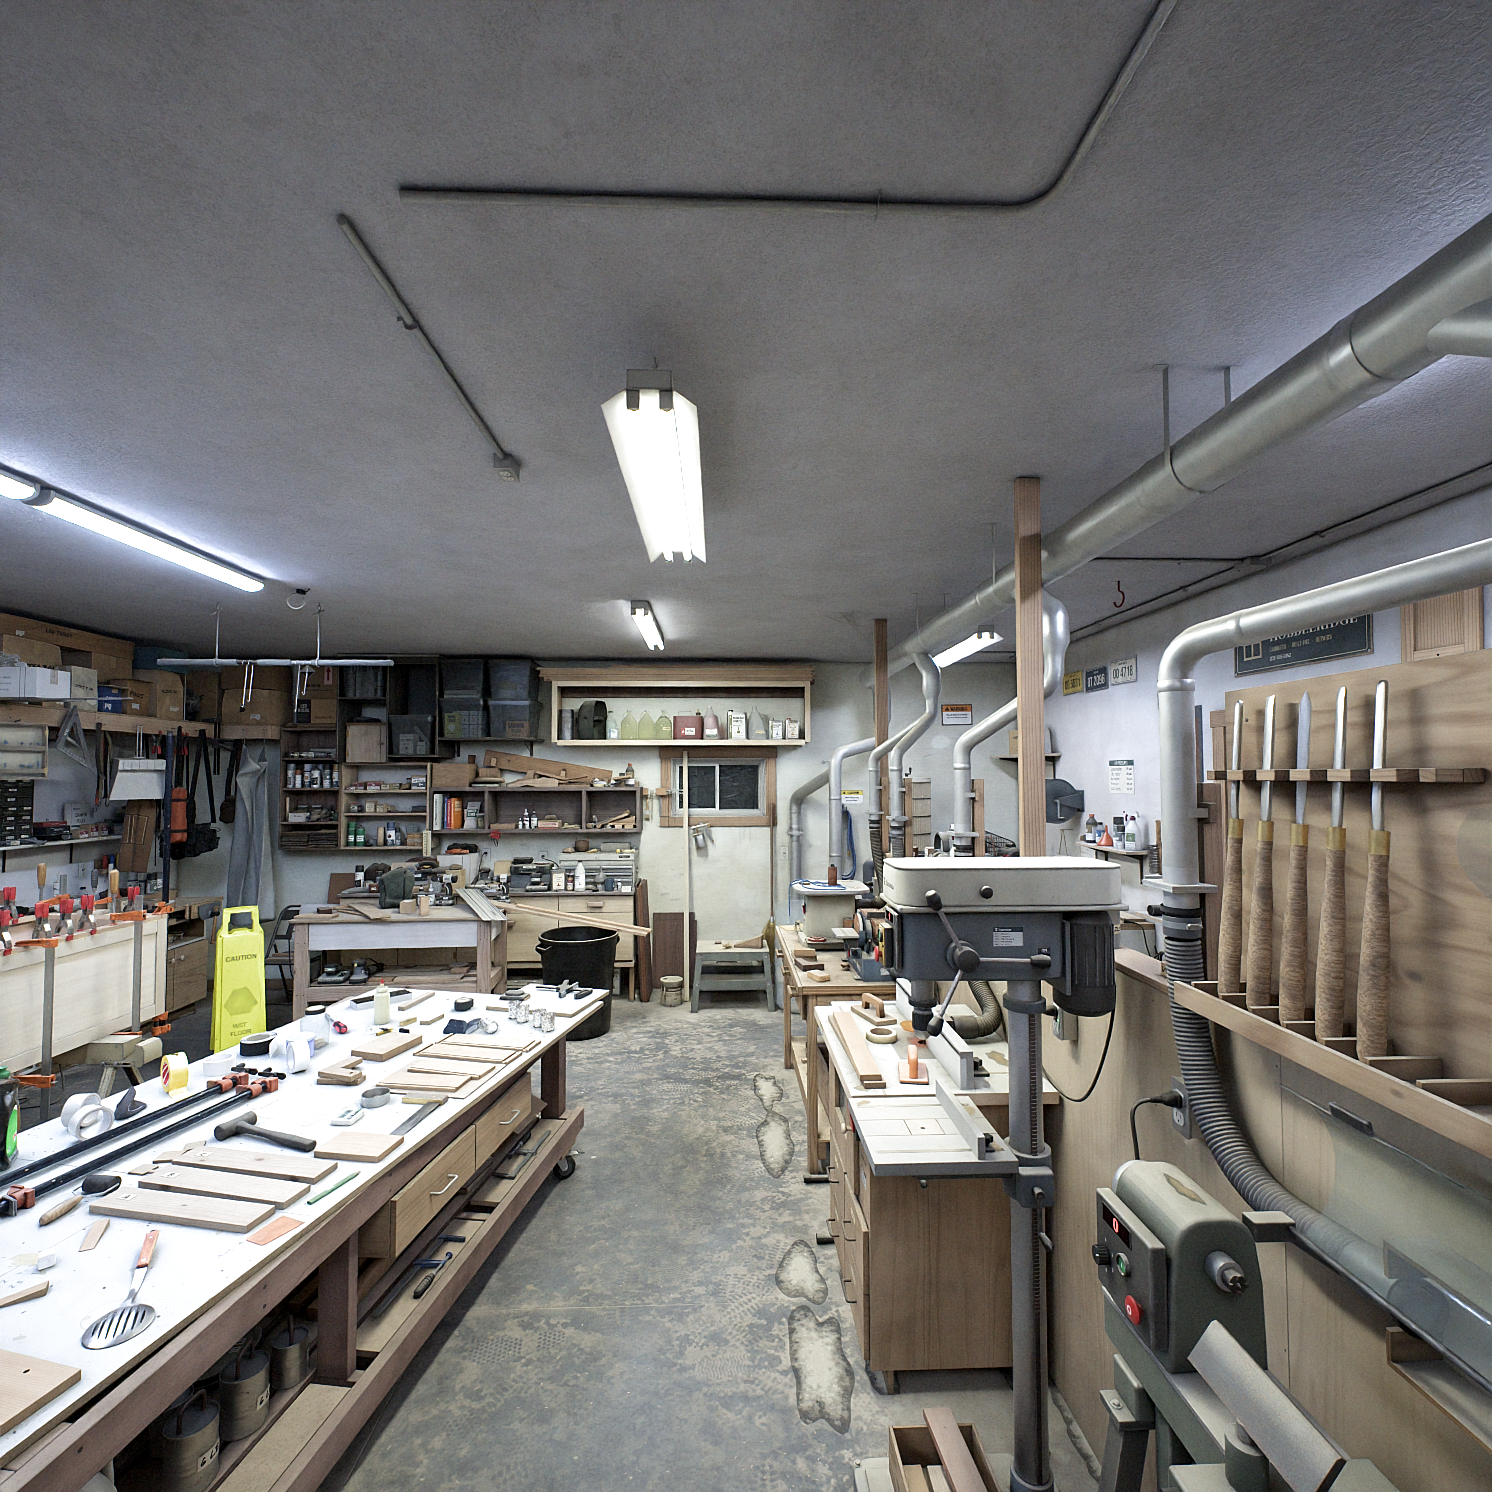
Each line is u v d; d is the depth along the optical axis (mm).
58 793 5214
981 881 1715
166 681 5439
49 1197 1911
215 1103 2457
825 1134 3412
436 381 1892
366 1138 2178
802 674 6321
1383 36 1013
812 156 1207
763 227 1363
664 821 6500
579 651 6021
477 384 1907
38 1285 1560
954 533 3097
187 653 6069
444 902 5589
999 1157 1648
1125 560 3451
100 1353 1394
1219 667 3980
